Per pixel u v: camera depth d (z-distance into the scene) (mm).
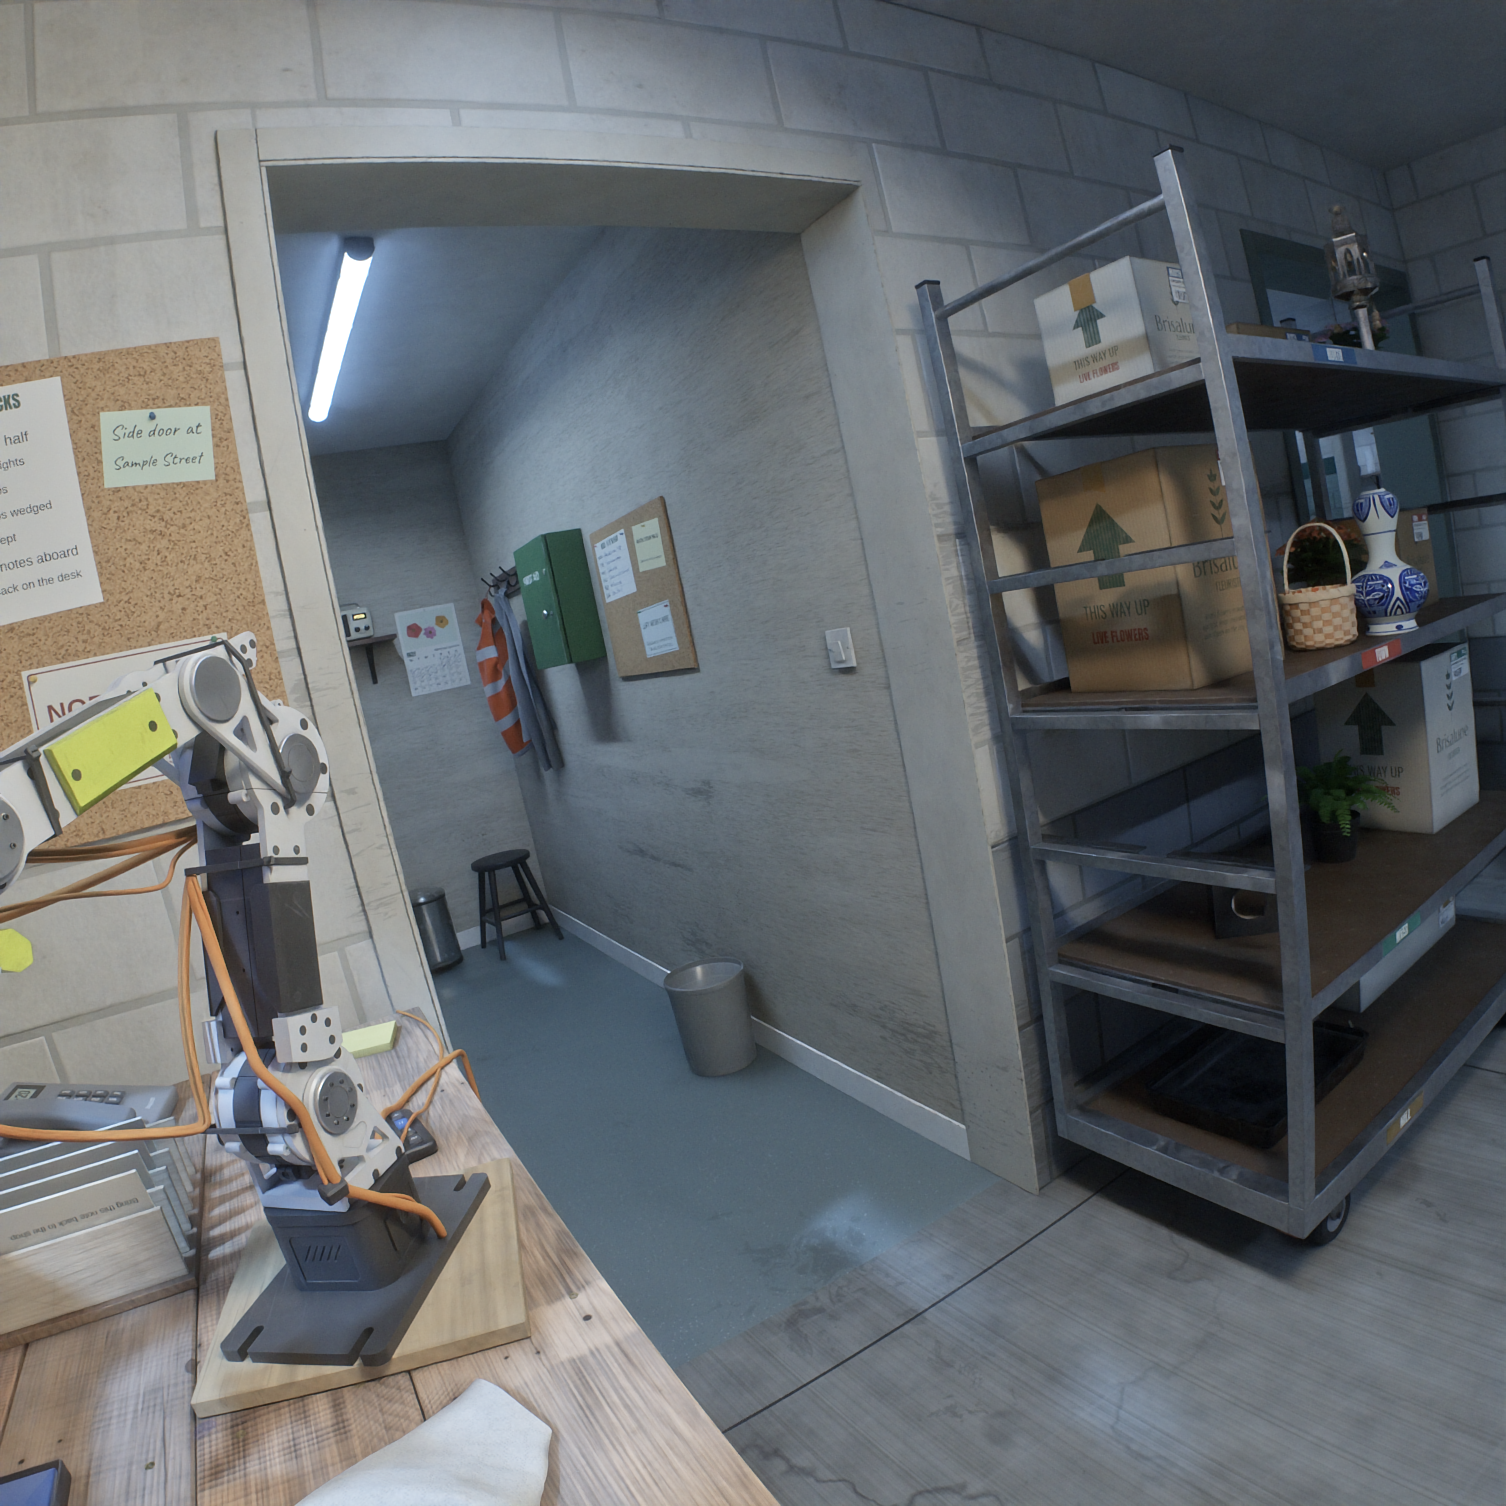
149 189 1051
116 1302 589
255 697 563
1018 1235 1767
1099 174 1977
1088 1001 1952
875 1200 1994
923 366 1702
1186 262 1159
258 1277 605
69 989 1034
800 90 1561
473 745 4622
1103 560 1492
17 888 1004
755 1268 1833
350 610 4195
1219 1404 1229
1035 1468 1204
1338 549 1795
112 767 451
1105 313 1474
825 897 2368
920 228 1700
